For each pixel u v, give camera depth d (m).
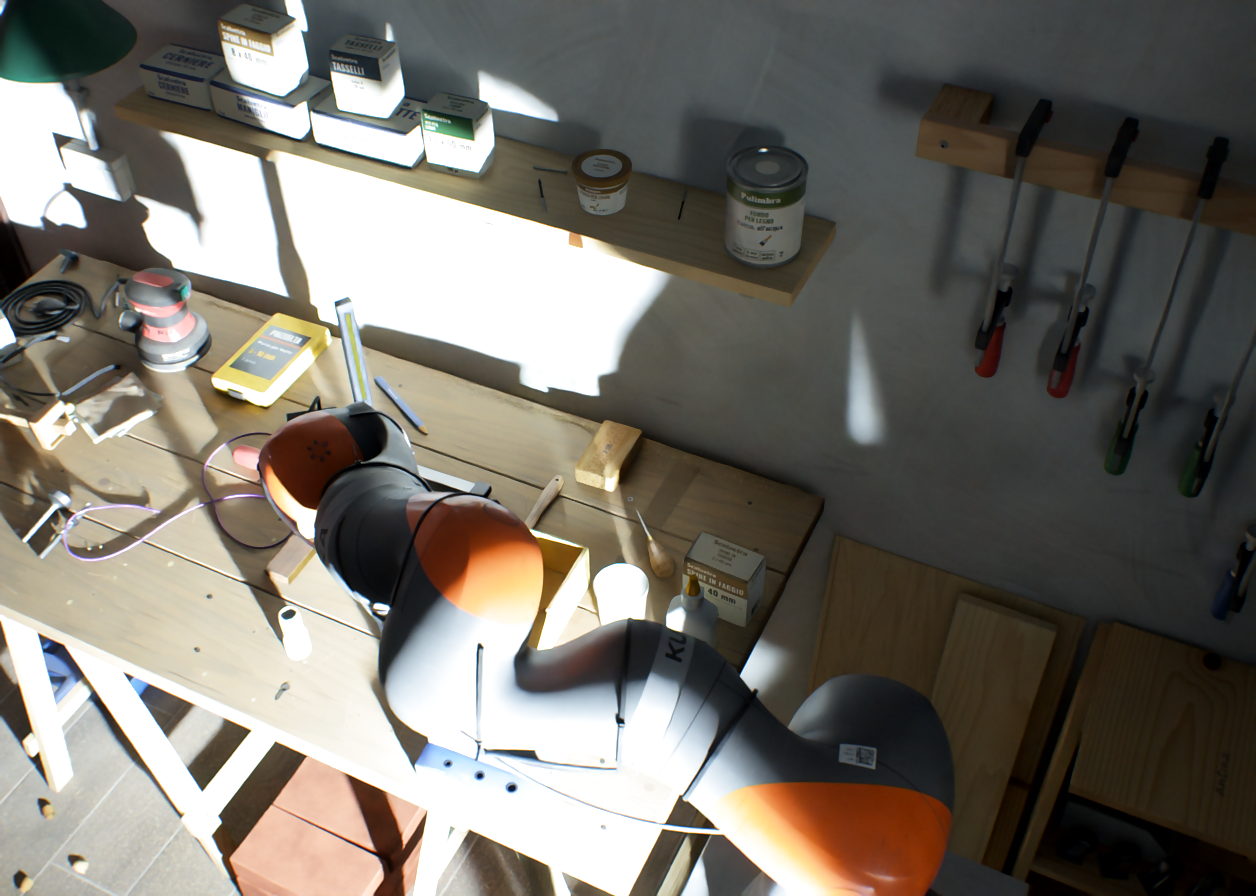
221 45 2.076
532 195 1.827
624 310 2.043
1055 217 1.626
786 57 1.651
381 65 1.811
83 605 1.932
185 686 1.828
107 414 2.202
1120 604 1.977
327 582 1.956
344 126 1.874
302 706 1.802
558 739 1.261
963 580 2.084
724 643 1.866
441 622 1.232
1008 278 1.663
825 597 2.227
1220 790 1.782
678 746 1.239
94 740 2.713
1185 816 1.756
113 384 2.257
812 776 1.216
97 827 2.573
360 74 1.825
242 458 2.112
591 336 2.112
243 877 2.366
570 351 2.155
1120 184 1.458
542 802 1.683
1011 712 2.117
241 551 2.002
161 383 2.275
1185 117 1.478
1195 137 1.487
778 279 1.685
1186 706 1.877
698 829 1.373
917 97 1.607
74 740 2.713
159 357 2.279
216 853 2.446
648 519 2.035
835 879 1.202
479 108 1.815
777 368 1.987
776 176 1.644
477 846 2.531
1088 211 1.601
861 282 1.817
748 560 1.849
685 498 2.065
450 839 2.324
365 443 1.582
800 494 2.067
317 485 1.531
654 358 2.082
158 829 2.567
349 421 1.587
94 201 2.479
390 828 2.377
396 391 2.251
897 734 1.251
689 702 1.240
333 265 2.288
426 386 2.259
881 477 2.029
